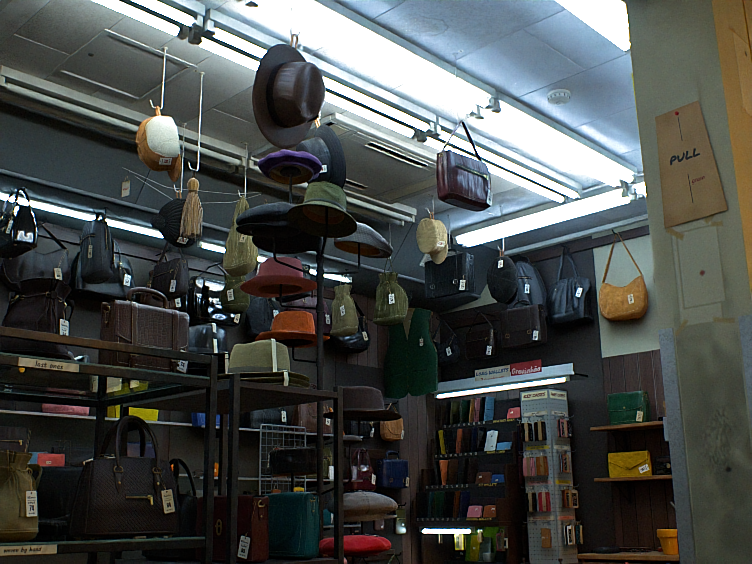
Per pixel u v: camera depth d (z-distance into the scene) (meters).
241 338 5.061
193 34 3.141
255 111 2.630
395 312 4.985
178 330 2.365
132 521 2.139
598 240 5.568
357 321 5.177
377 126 4.076
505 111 3.783
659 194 1.876
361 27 3.159
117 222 4.350
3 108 3.668
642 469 4.986
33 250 4.233
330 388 5.499
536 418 5.326
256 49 3.236
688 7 1.902
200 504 2.549
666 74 1.913
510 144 4.303
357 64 3.505
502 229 5.132
